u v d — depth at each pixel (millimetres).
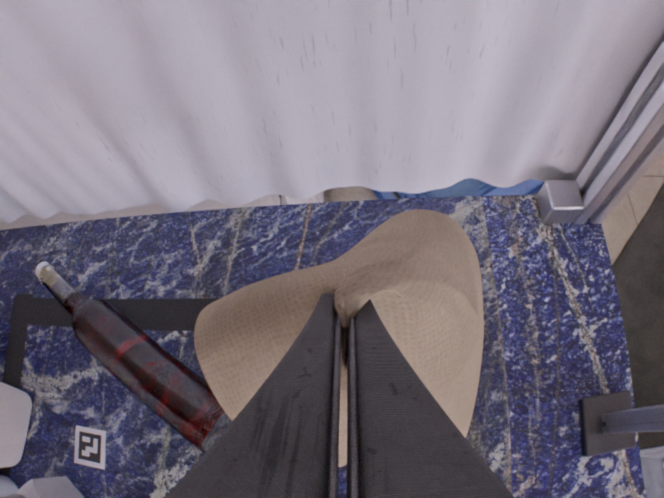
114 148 400
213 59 305
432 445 58
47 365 434
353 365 77
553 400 375
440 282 117
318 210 480
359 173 464
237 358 120
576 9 245
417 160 422
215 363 123
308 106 359
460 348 123
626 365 377
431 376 118
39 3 223
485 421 376
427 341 109
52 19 236
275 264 459
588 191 402
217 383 124
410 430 61
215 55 302
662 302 1240
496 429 371
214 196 489
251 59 302
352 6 265
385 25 279
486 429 373
